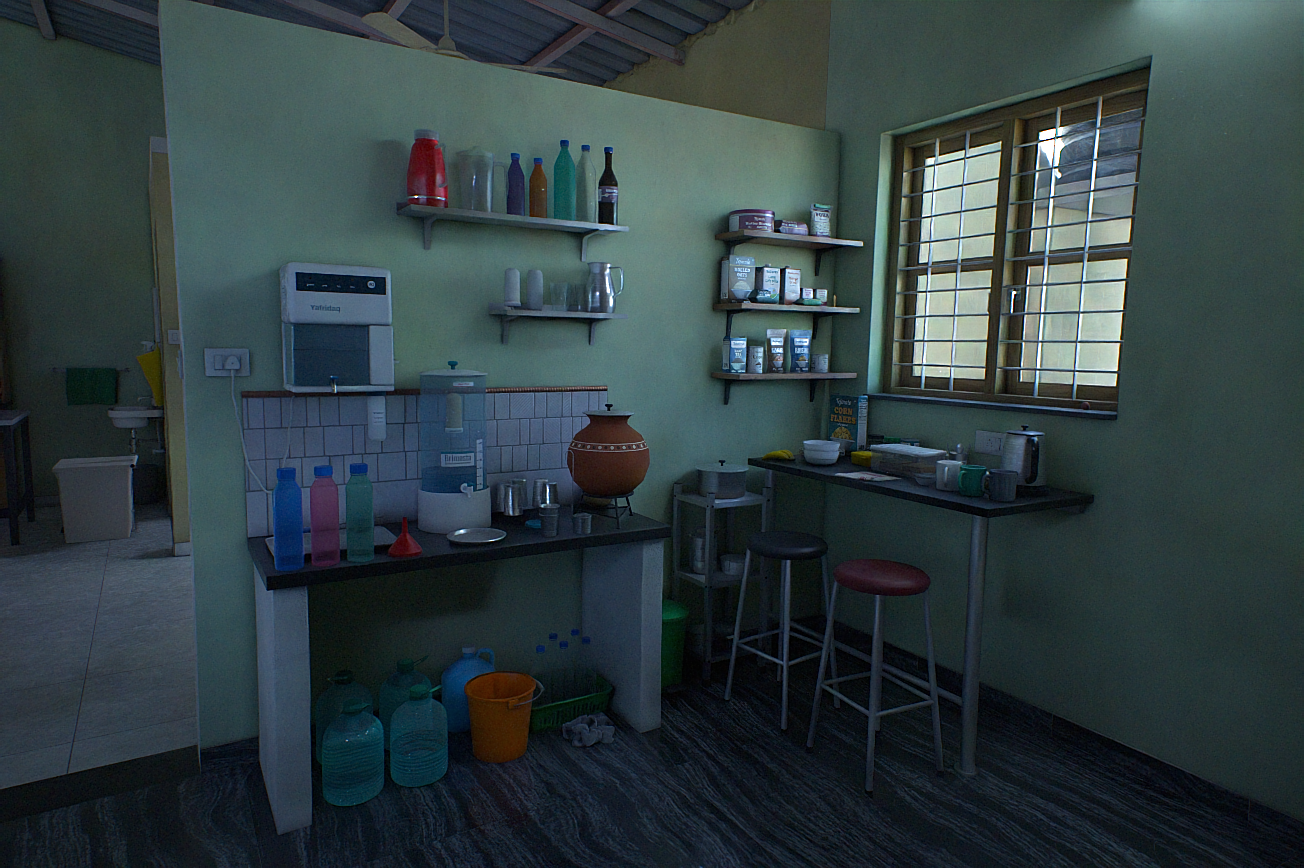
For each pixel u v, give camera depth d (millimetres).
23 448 6024
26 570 4875
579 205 3114
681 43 4801
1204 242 2502
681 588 3556
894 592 2559
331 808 2462
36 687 3294
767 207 3575
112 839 2322
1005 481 2634
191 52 2434
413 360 2853
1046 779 2697
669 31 4695
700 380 3490
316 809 2457
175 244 2530
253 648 2690
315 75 2606
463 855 2245
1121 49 2687
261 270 2583
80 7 5756
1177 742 2637
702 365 3487
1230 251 2446
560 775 2651
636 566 2908
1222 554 2499
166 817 2421
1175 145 2561
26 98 6310
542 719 2915
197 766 2698
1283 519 2366
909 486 2908
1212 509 2515
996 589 3159
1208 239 2493
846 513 3822
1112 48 2711
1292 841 2390
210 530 2588
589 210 3138
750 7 4245
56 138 6420
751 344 3611
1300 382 2318
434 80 2793
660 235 3312
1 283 6342
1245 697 2471
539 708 2884
